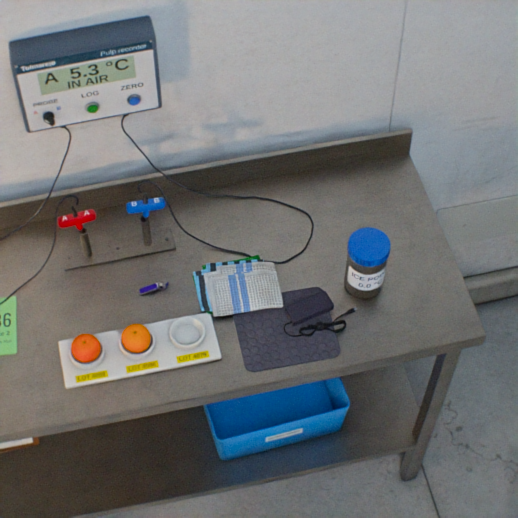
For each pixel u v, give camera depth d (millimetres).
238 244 2370
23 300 2285
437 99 2487
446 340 2220
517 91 2527
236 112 2367
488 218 2973
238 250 2361
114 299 2286
